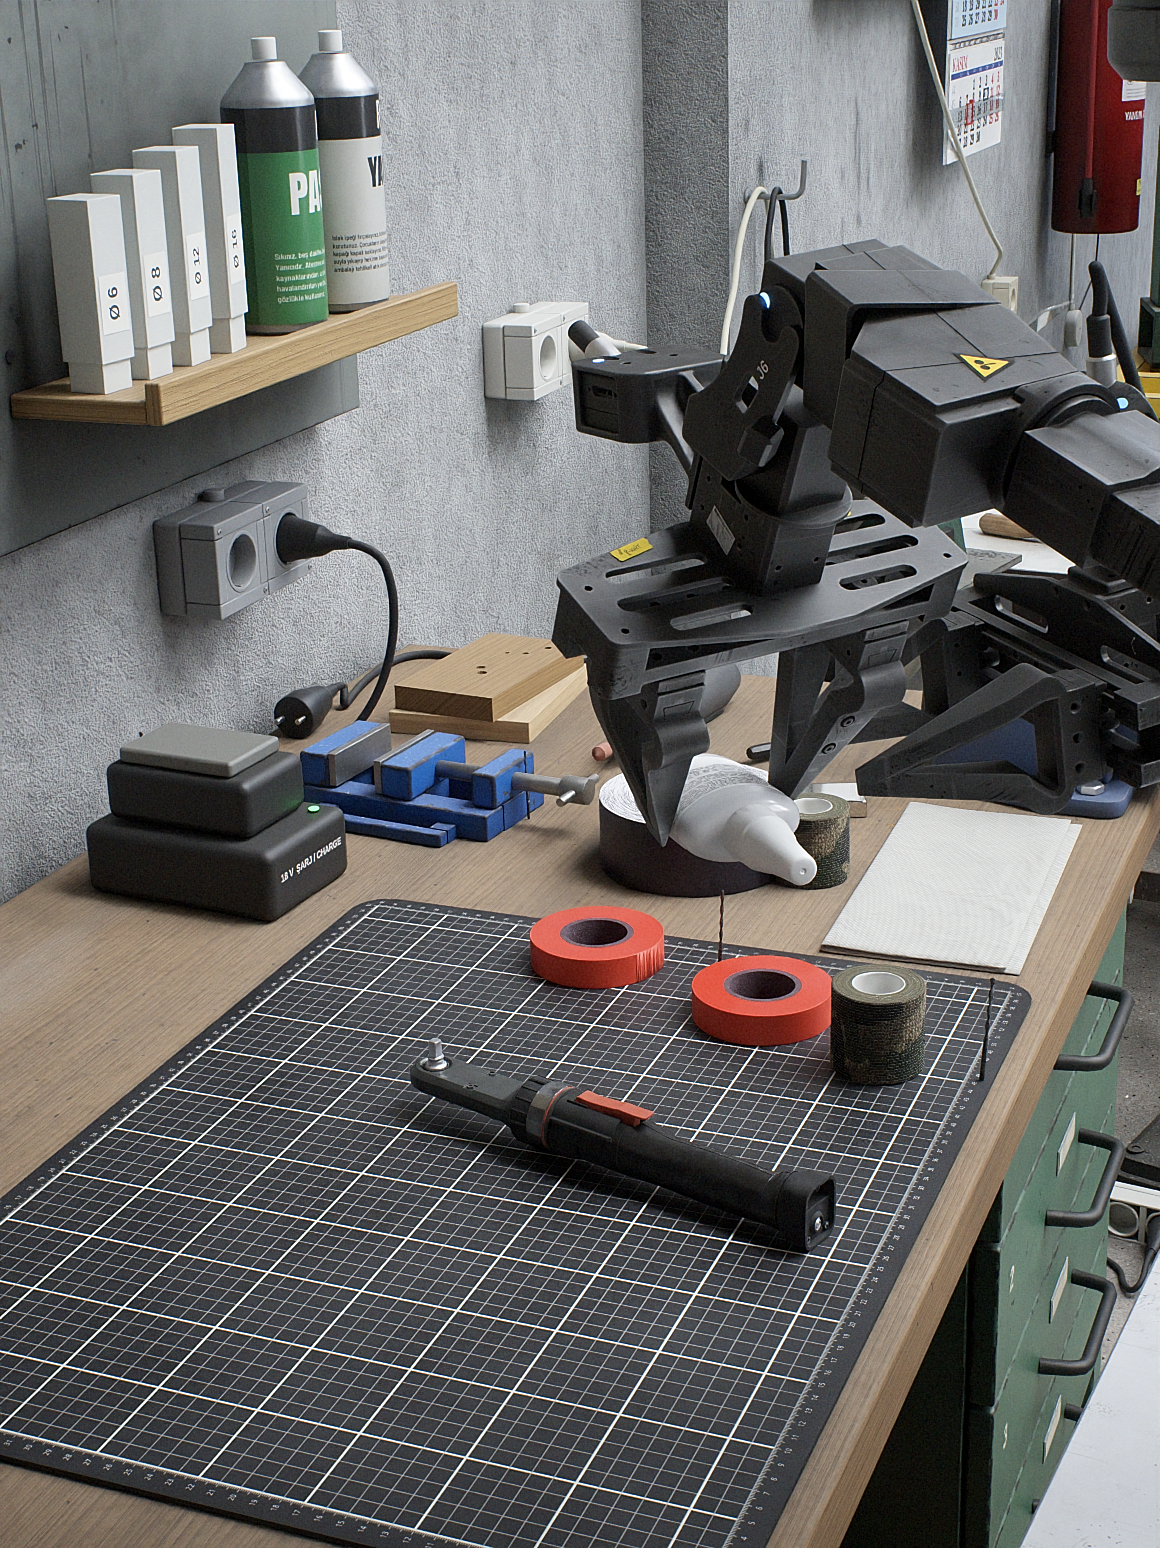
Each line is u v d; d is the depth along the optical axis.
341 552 2.003
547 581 2.443
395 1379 1.037
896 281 0.706
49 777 1.628
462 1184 1.197
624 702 0.830
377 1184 1.199
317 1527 0.942
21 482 1.499
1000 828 1.639
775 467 0.765
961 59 3.627
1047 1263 1.684
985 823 1.649
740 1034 1.335
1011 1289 1.548
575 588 0.781
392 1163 1.219
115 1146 1.244
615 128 2.490
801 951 1.464
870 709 0.842
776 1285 1.100
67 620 1.629
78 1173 1.218
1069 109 4.554
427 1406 1.017
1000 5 3.832
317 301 1.669
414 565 2.140
